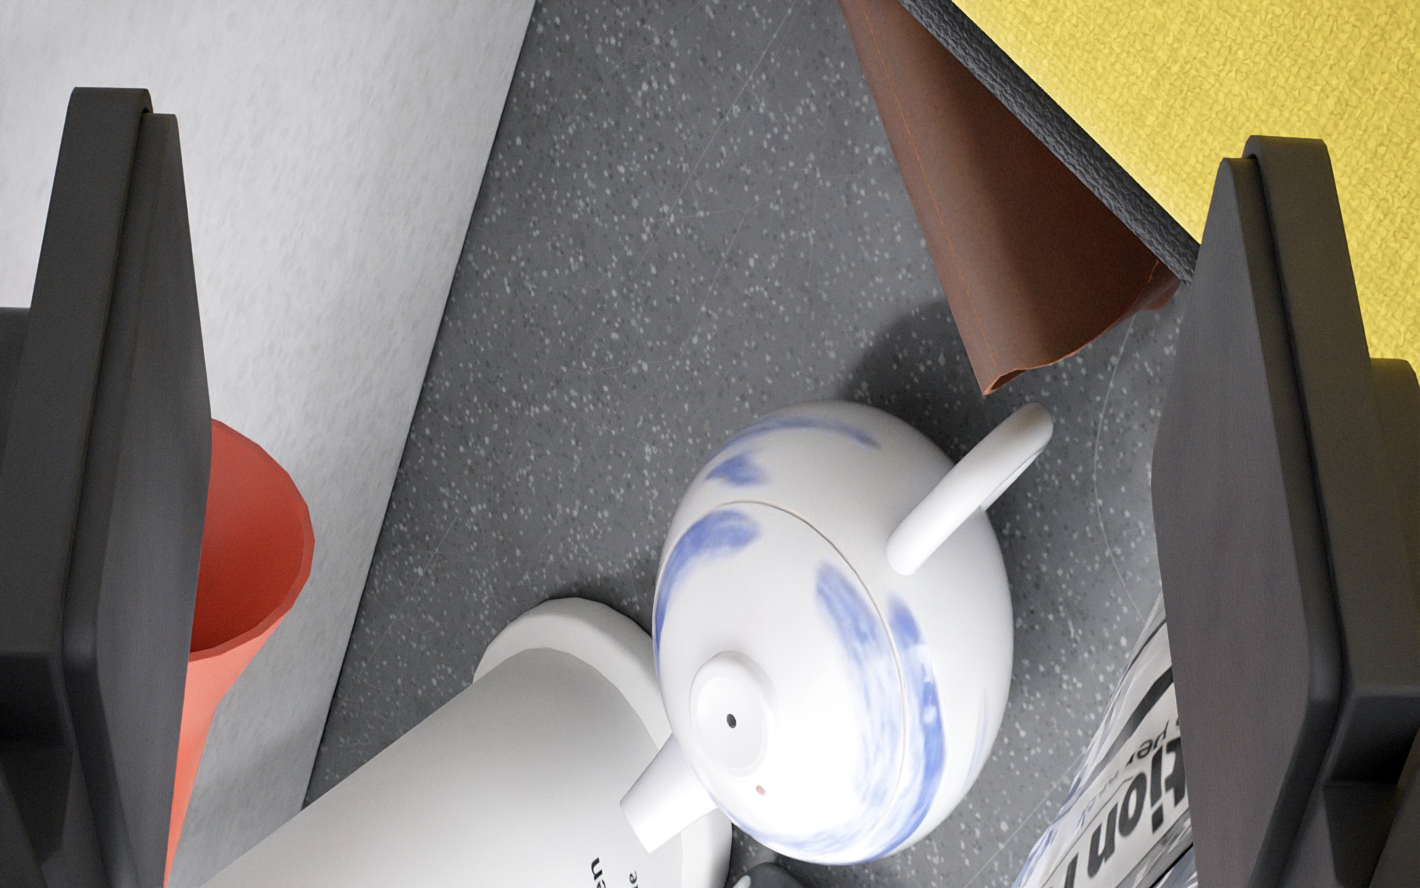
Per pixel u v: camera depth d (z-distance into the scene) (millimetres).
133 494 153
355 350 620
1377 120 210
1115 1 222
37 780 144
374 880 557
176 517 170
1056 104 299
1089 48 225
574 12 601
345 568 680
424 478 674
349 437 642
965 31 303
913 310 566
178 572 171
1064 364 546
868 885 618
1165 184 225
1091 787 371
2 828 135
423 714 699
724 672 522
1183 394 181
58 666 140
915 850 607
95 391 150
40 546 143
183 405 172
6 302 484
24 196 472
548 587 657
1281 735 153
